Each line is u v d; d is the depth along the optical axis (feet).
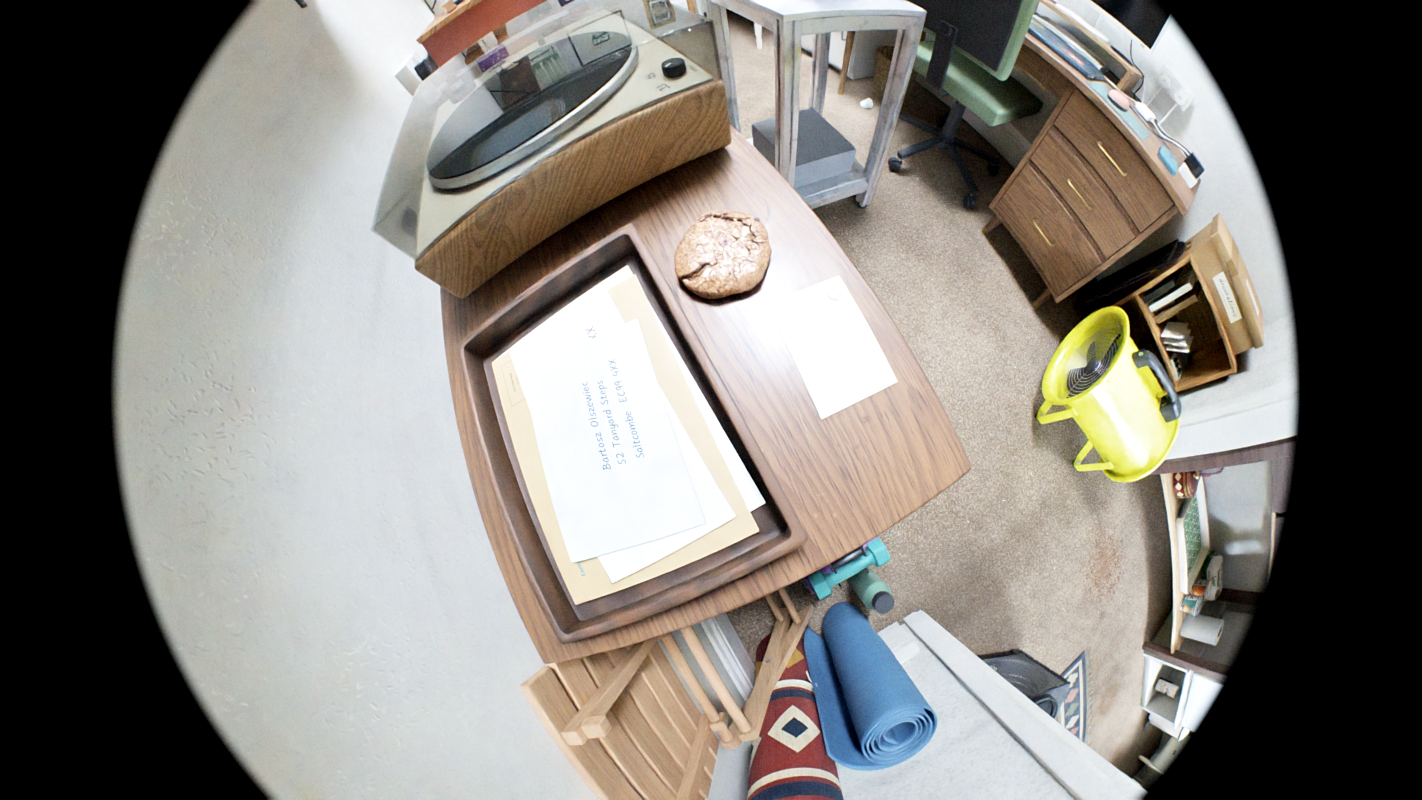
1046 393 2.419
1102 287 2.377
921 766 0.946
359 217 0.820
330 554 0.424
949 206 3.355
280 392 0.420
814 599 2.752
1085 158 1.356
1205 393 0.965
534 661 0.847
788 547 0.667
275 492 0.338
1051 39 0.951
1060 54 0.939
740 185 1.012
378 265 0.907
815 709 1.553
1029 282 2.988
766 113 4.082
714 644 2.305
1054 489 2.478
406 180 1.177
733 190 1.011
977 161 3.441
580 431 0.859
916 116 3.753
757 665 2.350
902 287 3.241
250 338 0.341
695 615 0.765
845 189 3.090
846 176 3.085
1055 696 1.209
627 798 0.641
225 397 0.251
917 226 3.361
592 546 0.791
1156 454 1.327
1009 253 3.104
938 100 3.796
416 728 0.355
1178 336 1.301
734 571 0.673
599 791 0.598
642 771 0.800
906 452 0.772
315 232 0.591
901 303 3.208
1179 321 1.484
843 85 3.835
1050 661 1.946
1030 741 0.602
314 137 0.531
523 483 0.891
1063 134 1.433
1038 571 2.319
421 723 0.376
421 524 0.752
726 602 0.762
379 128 0.958
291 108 0.367
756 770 1.112
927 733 1.016
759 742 1.339
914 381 0.804
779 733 1.333
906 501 0.746
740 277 0.877
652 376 0.860
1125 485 2.183
